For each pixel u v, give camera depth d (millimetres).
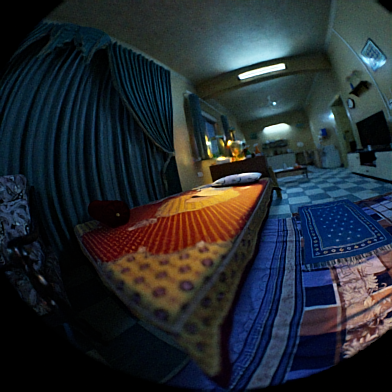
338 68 1580
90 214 728
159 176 1694
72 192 710
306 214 1151
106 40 642
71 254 506
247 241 486
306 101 4779
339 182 1844
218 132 4227
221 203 892
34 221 225
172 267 269
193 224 583
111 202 614
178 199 1315
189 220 643
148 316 117
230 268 317
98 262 257
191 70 2444
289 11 753
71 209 651
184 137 2479
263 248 823
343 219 794
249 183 1565
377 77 706
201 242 400
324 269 423
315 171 3690
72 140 731
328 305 200
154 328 205
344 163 2980
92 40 467
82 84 720
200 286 213
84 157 861
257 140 7062
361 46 570
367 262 288
